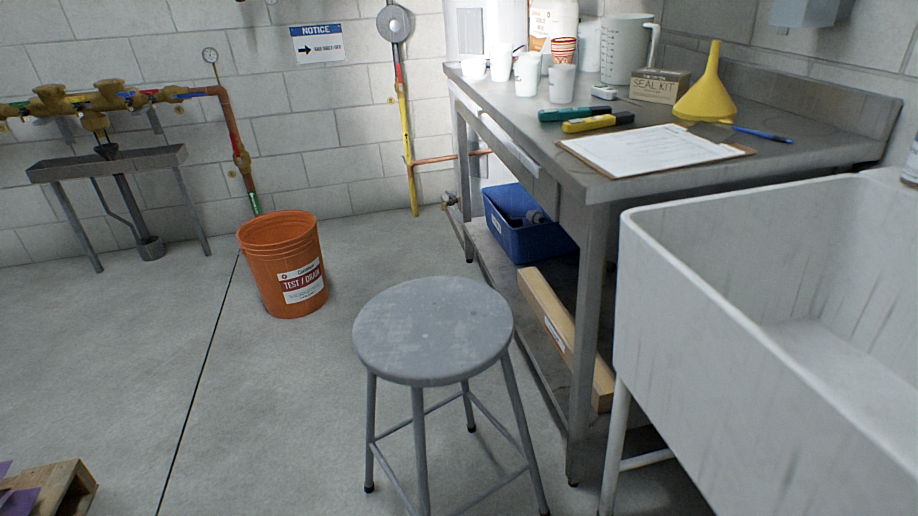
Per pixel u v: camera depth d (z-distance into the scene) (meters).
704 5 1.409
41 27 2.113
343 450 1.490
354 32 2.413
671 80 1.241
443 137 2.778
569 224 1.058
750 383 0.595
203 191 2.603
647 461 1.178
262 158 2.595
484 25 2.049
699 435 0.729
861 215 0.948
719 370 0.650
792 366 0.527
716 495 0.716
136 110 2.213
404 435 1.526
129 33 2.198
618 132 1.086
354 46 2.443
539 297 1.616
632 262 0.825
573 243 1.937
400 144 2.737
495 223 2.034
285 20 2.319
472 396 1.369
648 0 1.657
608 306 1.672
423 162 2.185
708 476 0.727
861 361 0.962
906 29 0.916
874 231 0.928
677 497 1.313
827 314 1.049
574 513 1.289
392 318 1.022
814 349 0.997
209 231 2.713
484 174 2.378
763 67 1.225
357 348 0.952
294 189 2.715
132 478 1.442
